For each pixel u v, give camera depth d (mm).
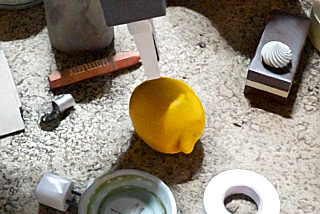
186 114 600
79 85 707
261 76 678
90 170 629
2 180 617
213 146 656
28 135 656
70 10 680
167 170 634
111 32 745
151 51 571
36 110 679
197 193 616
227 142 660
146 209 591
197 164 640
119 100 695
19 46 747
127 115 681
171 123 597
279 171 637
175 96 606
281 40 711
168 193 587
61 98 670
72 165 633
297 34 720
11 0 776
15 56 736
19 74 716
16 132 658
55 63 729
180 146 608
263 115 688
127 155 643
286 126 679
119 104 691
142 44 566
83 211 573
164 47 755
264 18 800
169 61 739
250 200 612
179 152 649
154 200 596
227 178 610
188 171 634
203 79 721
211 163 640
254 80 687
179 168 636
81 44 721
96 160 638
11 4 782
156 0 525
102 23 713
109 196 598
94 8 686
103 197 596
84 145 651
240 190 613
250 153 651
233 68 735
